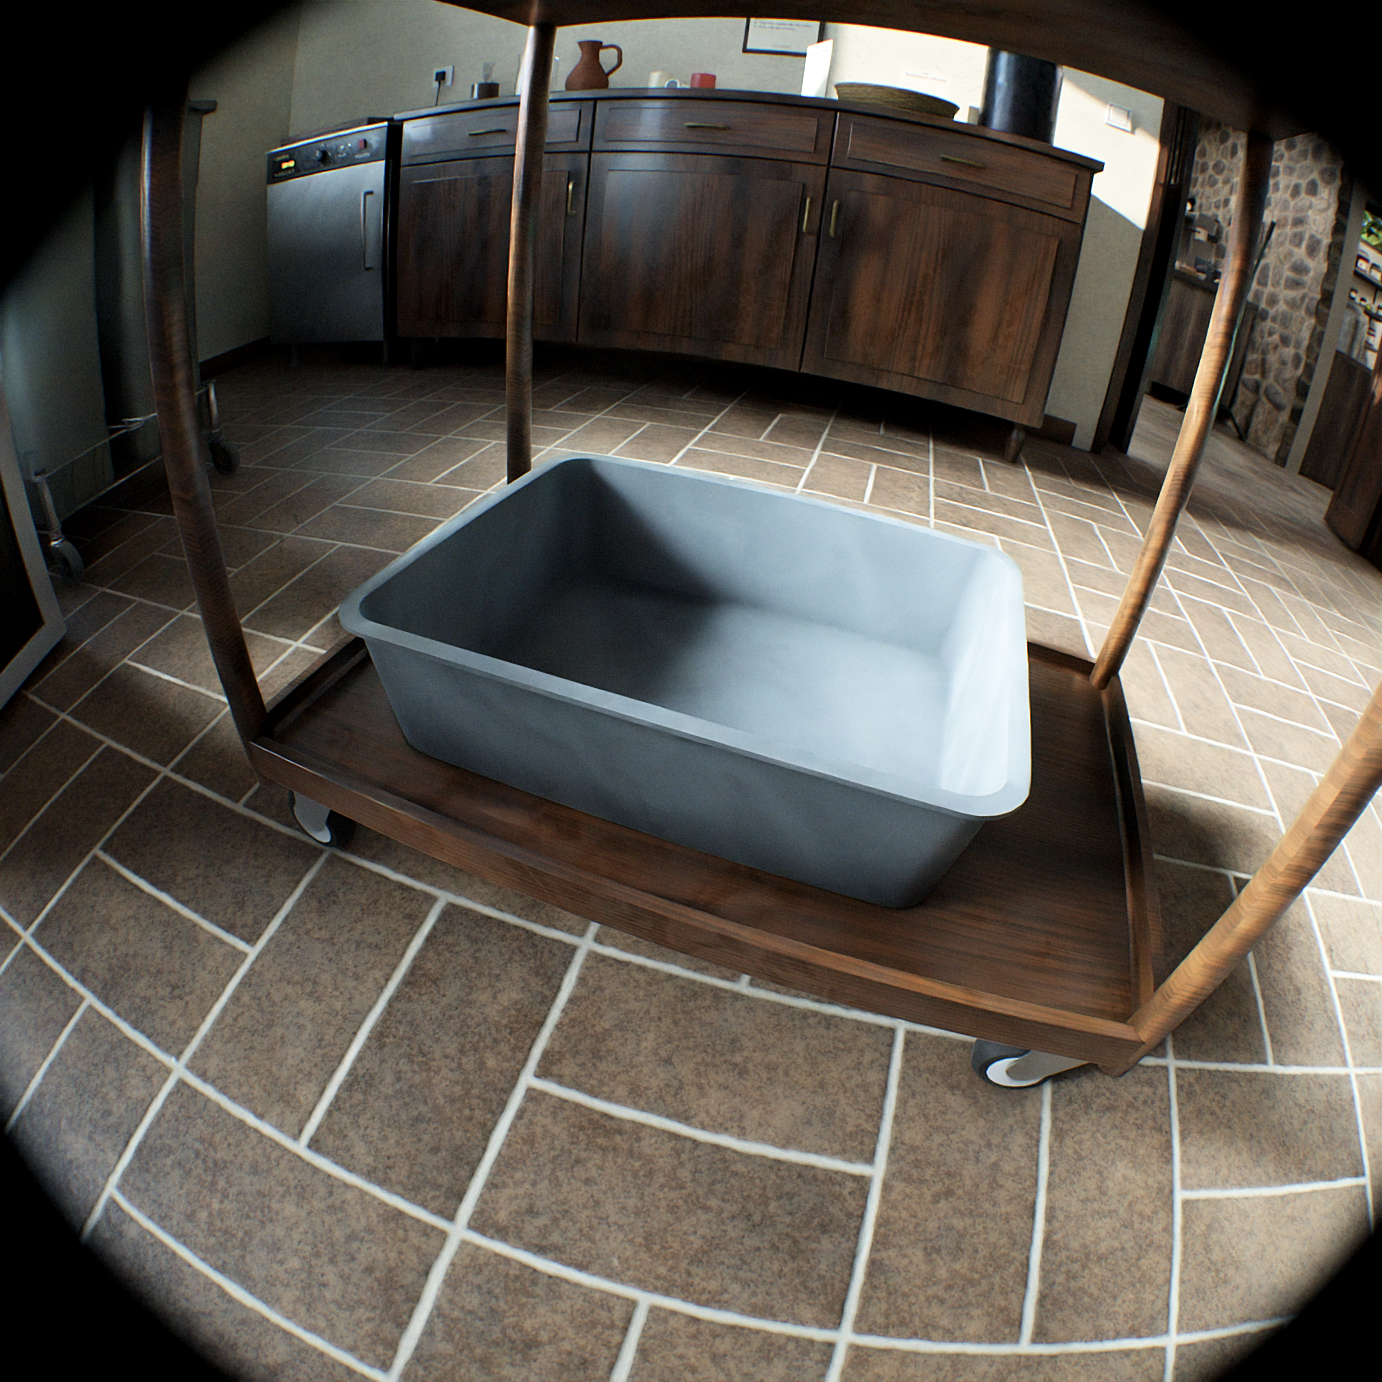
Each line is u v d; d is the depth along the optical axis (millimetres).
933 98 1279
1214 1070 508
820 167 1417
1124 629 693
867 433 1798
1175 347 3438
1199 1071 509
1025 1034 414
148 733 697
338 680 621
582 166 1521
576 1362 320
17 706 687
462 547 601
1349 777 250
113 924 498
